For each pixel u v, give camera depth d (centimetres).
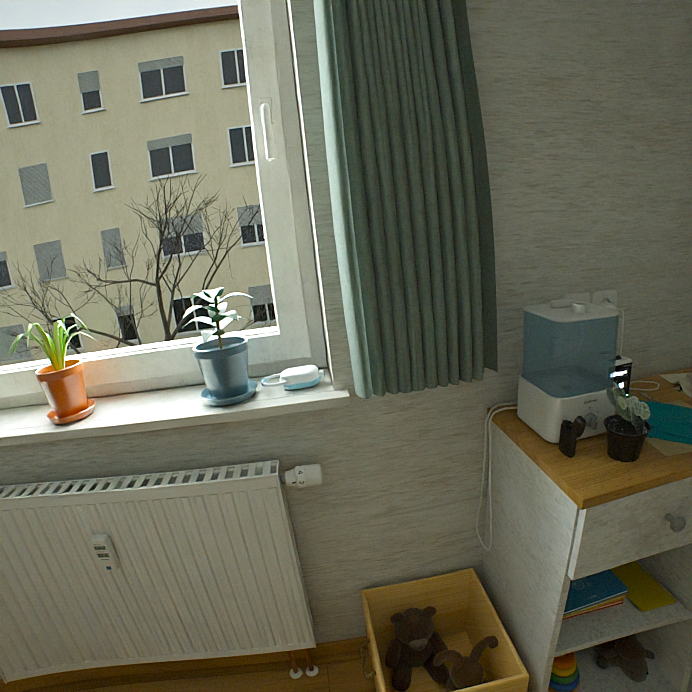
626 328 98.4
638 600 83.2
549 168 85.5
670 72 82.0
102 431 85.6
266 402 90.6
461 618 115.1
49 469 91.2
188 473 91.1
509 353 96.1
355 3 60.9
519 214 87.6
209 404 91.5
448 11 62.7
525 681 76.6
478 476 104.4
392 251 73.2
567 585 69.4
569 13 76.4
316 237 84.5
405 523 105.8
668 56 80.9
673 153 87.3
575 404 74.9
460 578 109.9
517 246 89.5
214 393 91.0
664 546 67.7
